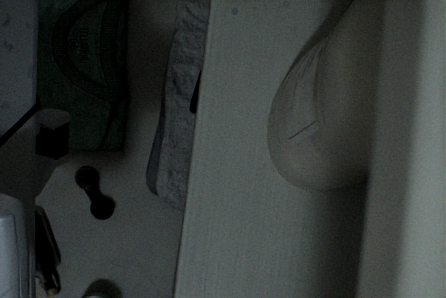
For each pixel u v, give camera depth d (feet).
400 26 0.290
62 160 1.560
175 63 3.056
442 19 0.260
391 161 0.283
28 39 1.301
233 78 1.651
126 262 3.145
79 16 3.146
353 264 1.655
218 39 1.653
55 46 3.125
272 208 1.645
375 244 0.290
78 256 3.129
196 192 1.633
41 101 3.094
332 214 1.656
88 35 3.147
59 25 3.125
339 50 1.088
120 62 3.159
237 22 1.658
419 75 0.265
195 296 1.623
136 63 3.186
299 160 1.437
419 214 0.257
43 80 3.111
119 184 3.157
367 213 0.305
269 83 1.658
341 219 1.657
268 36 1.662
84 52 3.145
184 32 3.068
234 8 1.659
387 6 0.310
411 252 0.257
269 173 1.648
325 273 1.649
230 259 1.633
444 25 0.260
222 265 1.631
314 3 1.675
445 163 0.257
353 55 1.061
